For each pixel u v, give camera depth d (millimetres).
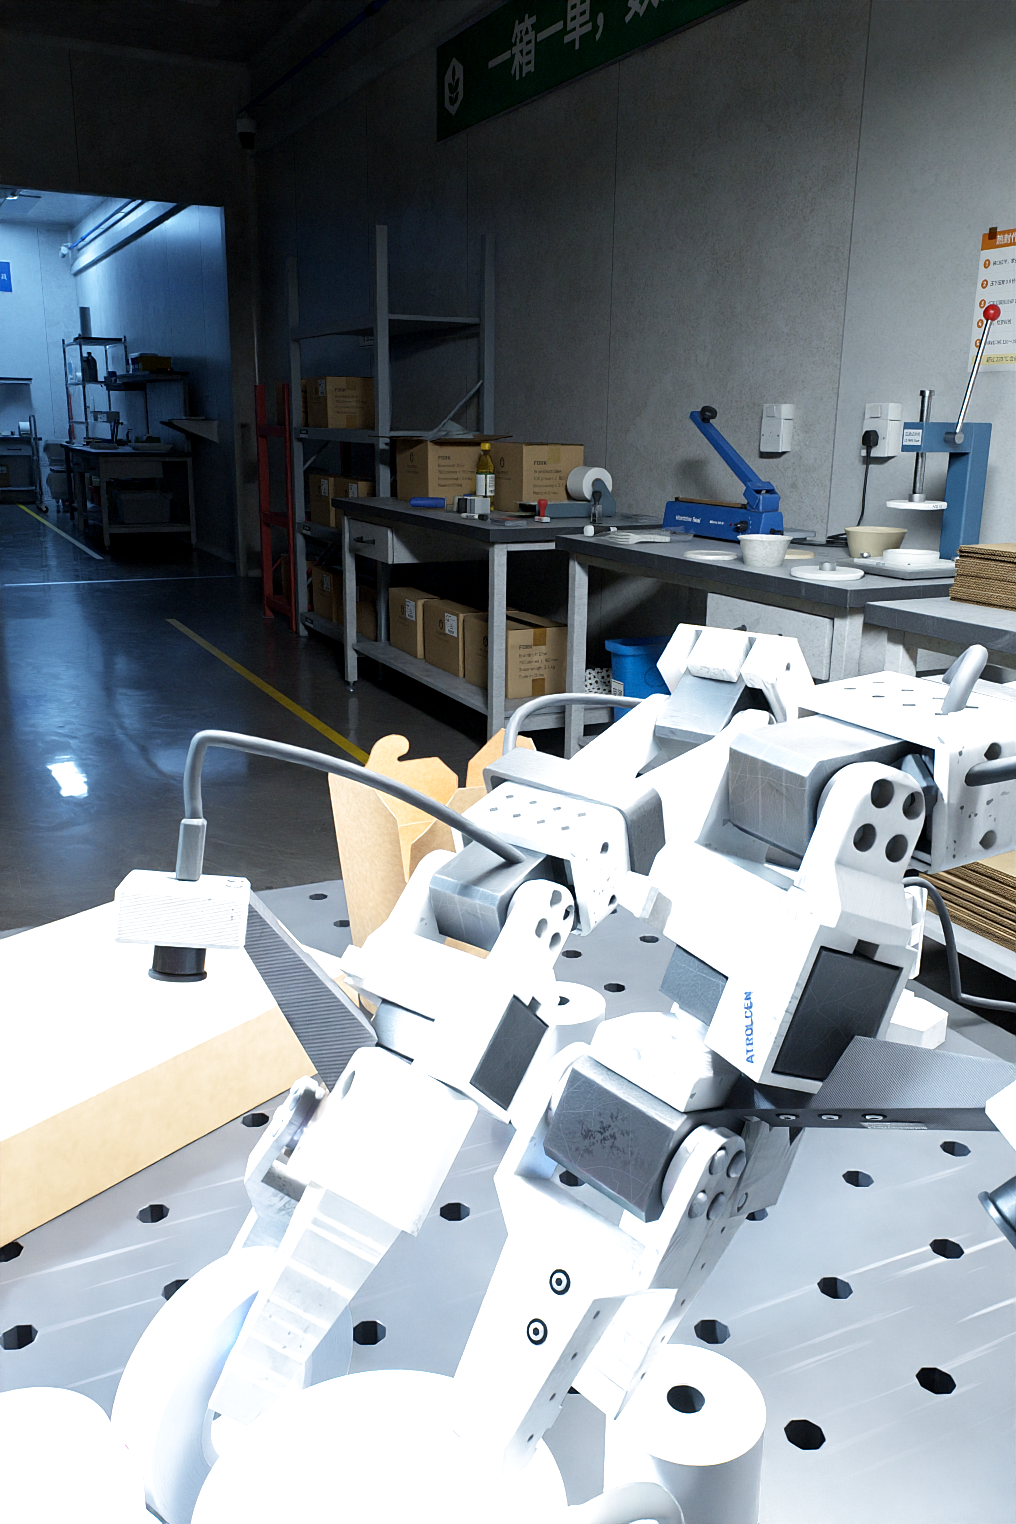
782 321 3504
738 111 3589
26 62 7226
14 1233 486
